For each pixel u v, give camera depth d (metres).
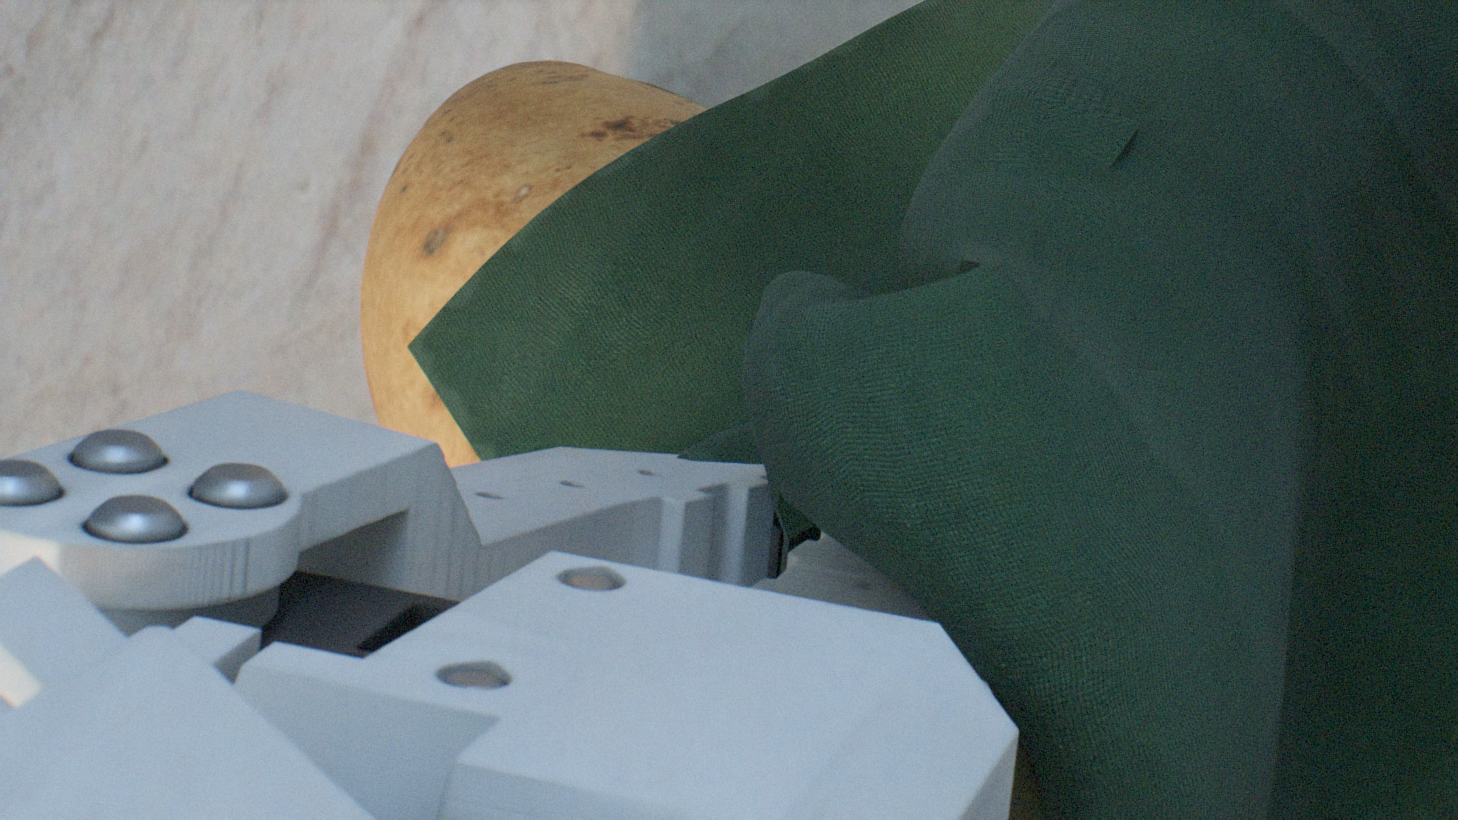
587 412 0.306
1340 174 0.277
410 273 0.328
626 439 0.303
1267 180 0.267
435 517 0.234
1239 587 0.238
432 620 0.208
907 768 0.200
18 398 0.464
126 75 0.474
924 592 0.227
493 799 0.185
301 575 0.225
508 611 0.211
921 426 0.224
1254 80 0.273
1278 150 0.271
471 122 0.342
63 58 0.487
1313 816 0.284
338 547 0.234
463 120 0.343
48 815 0.151
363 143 0.429
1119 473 0.228
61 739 0.156
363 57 0.436
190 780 0.160
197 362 0.438
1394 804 0.285
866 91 0.328
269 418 0.234
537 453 0.276
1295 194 0.270
